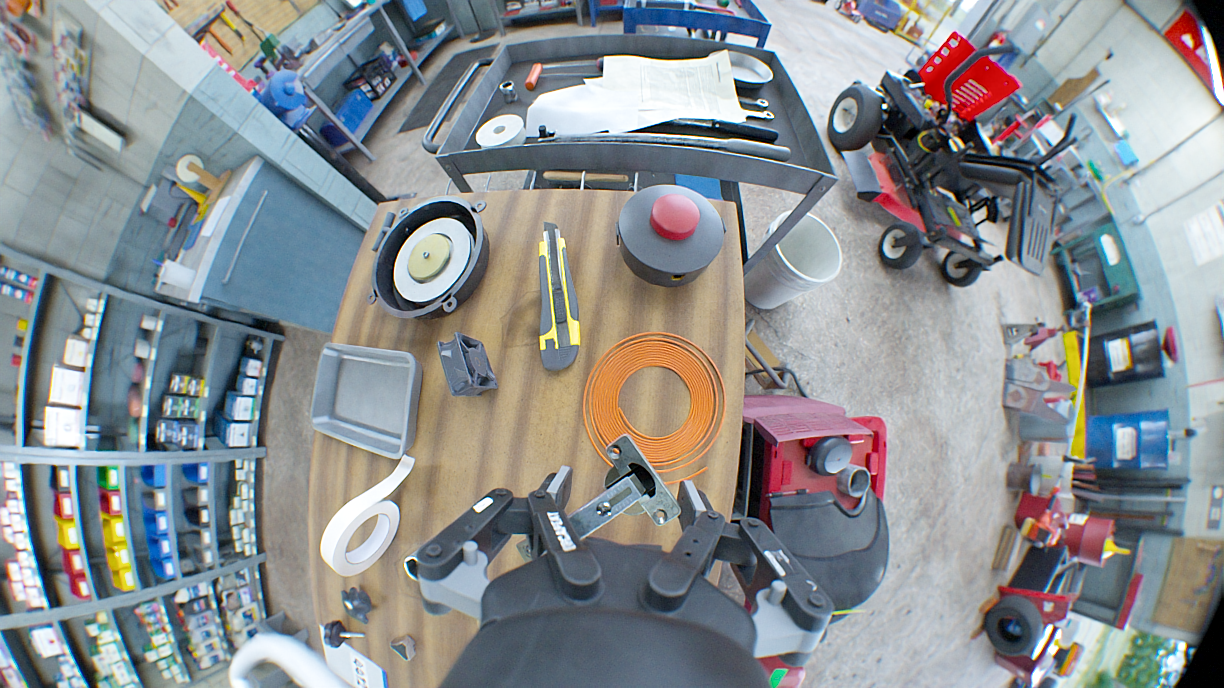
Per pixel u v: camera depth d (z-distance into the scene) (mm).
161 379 668
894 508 785
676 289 296
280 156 614
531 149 374
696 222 234
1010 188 391
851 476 557
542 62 517
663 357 277
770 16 1899
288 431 1222
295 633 834
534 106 415
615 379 279
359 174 1155
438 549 68
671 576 61
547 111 414
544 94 453
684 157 352
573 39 470
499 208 351
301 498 1103
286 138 612
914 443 843
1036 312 768
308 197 811
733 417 256
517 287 317
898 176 945
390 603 231
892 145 924
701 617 52
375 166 1697
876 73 1543
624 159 376
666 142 387
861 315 1040
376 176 1656
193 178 435
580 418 273
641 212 259
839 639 641
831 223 1174
